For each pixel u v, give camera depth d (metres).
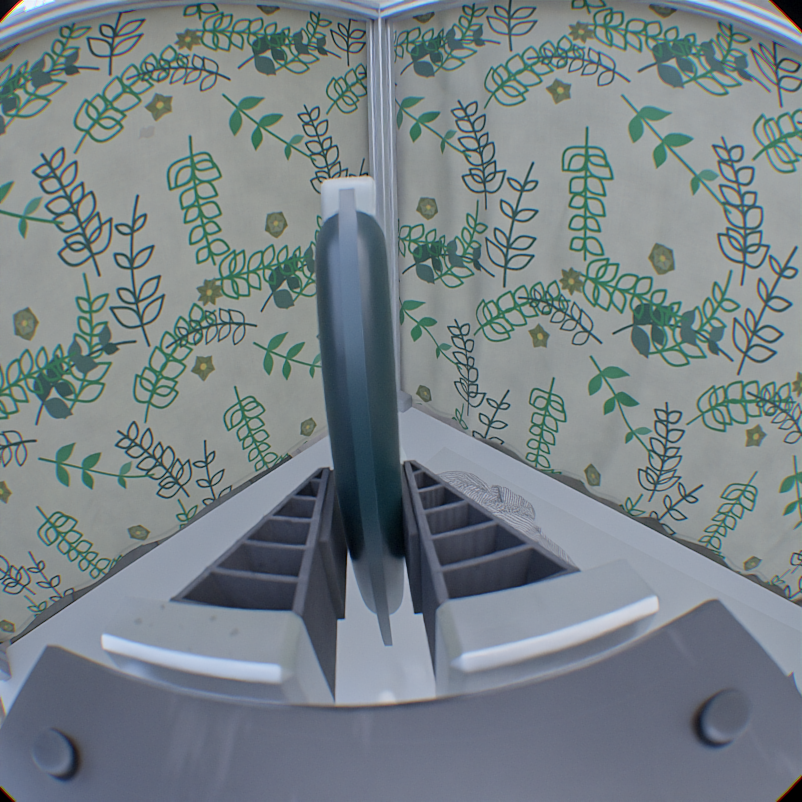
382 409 0.069
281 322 0.499
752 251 0.220
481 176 0.413
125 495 0.387
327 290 0.065
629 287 0.359
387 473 0.073
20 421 0.249
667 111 0.212
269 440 0.561
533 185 0.376
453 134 0.398
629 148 0.268
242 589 0.053
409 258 0.554
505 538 0.063
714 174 0.211
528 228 0.412
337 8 0.260
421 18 0.305
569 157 0.324
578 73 0.249
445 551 0.063
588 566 0.412
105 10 0.088
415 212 0.508
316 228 0.475
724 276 0.260
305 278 0.497
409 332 0.631
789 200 0.154
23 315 0.219
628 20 0.157
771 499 0.286
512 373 0.538
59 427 0.295
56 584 0.317
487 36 0.277
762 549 0.300
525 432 0.563
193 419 0.447
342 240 0.057
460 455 0.599
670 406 0.376
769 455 0.282
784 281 0.201
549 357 0.474
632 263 0.342
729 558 0.355
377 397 0.068
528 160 0.360
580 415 0.483
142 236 0.301
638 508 0.458
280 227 0.430
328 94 0.373
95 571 0.366
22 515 0.260
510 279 0.463
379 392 0.068
